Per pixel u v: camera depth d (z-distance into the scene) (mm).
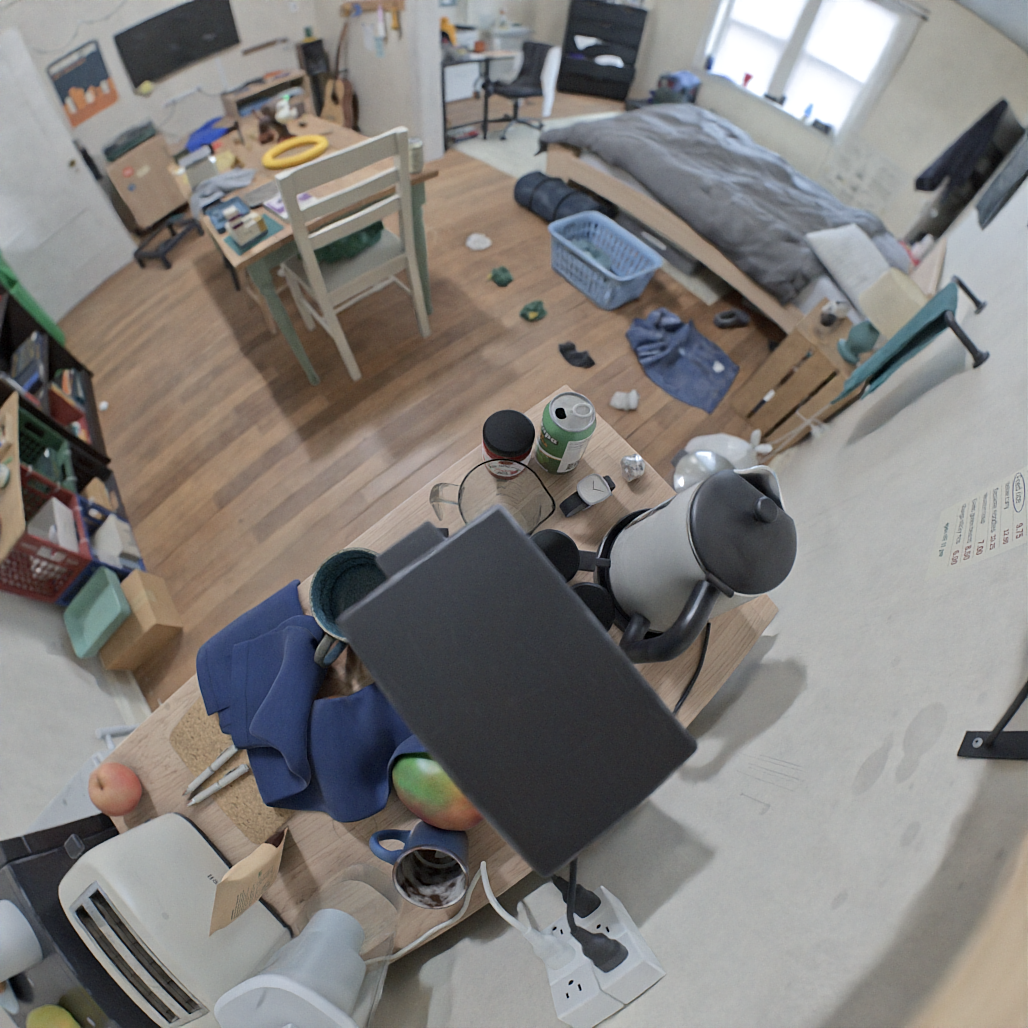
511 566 247
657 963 195
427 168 1107
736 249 1558
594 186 1928
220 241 956
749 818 297
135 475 1448
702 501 336
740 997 131
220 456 1506
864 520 579
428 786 365
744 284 1701
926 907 94
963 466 377
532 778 208
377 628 230
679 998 158
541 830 198
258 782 393
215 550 1380
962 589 264
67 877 181
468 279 1896
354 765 391
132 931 178
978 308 563
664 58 2697
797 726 357
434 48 1543
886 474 612
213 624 1291
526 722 219
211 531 1402
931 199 1499
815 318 1262
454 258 1950
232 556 1379
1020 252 427
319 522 1449
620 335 1834
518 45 2630
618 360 1780
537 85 2132
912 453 558
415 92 1819
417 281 1470
